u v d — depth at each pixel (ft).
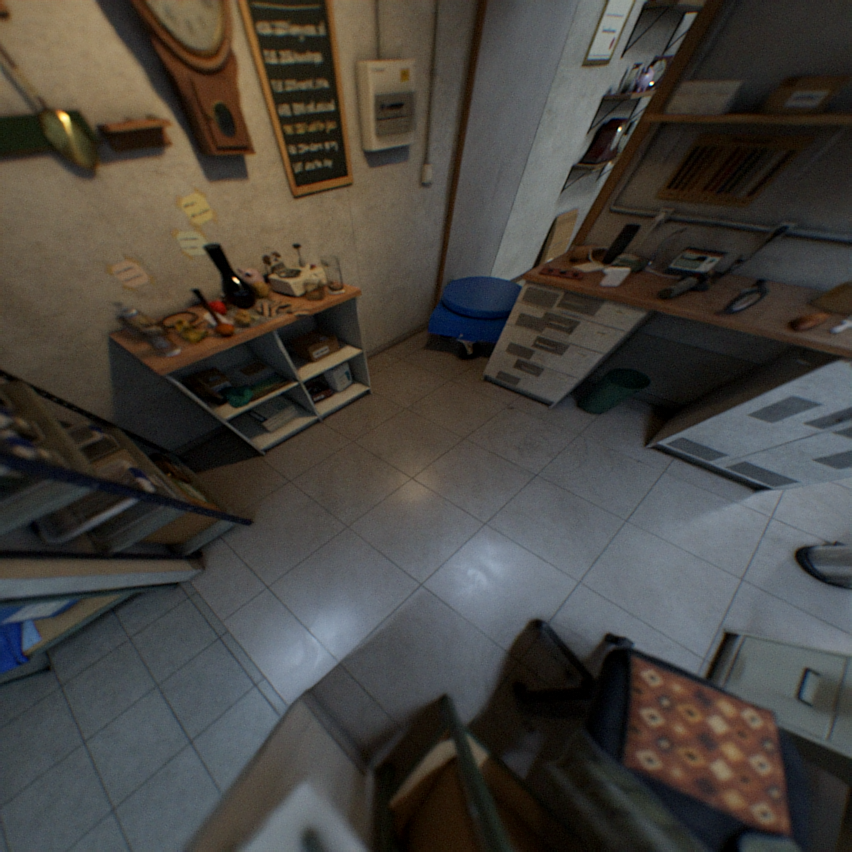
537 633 3.827
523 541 4.574
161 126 2.598
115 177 2.784
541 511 4.869
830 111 2.830
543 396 6.079
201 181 3.185
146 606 4.205
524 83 4.662
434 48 3.635
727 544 4.428
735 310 3.391
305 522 4.908
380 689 3.539
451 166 5.055
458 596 4.131
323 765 2.725
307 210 4.089
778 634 3.723
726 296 3.703
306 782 1.452
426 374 7.183
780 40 2.735
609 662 2.556
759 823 1.866
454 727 2.818
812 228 3.416
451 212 5.711
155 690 3.615
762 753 2.026
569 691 3.171
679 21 5.997
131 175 2.839
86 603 3.526
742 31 2.806
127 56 2.369
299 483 5.387
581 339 4.637
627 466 5.342
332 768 2.767
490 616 3.965
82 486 2.319
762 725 2.131
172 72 2.435
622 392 5.312
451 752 2.790
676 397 5.881
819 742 2.426
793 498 4.841
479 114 4.558
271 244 4.113
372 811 2.645
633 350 5.679
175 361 3.233
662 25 5.782
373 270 5.635
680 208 3.909
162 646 3.897
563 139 6.355
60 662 3.831
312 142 3.544
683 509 4.796
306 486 5.341
